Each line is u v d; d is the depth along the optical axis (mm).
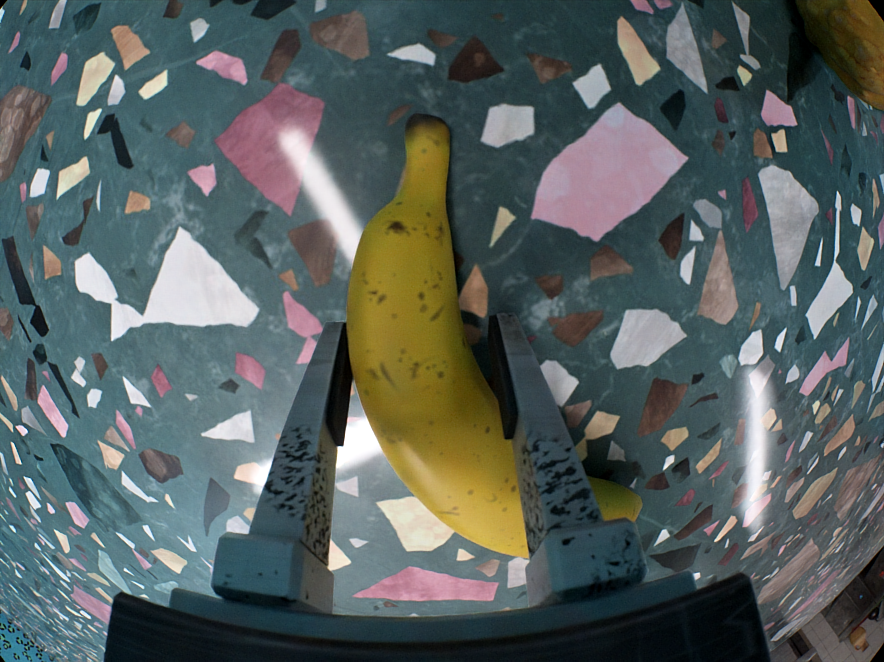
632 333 125
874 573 1106
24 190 90
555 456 69
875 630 1081
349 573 157
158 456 132
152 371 119
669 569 178
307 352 120
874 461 186
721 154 105
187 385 122
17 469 135
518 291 118
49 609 207
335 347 95
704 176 107
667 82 96
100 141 91
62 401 122
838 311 129
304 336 119
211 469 134
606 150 104
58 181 92
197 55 86
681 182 108
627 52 93
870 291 127
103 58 79
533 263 115
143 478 136
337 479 137
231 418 127
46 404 122
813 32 72
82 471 135
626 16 89
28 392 119
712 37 89
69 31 71
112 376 119
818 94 93
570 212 110
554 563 52
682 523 163
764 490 164
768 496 167
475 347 123
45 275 103
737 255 117
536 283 117
